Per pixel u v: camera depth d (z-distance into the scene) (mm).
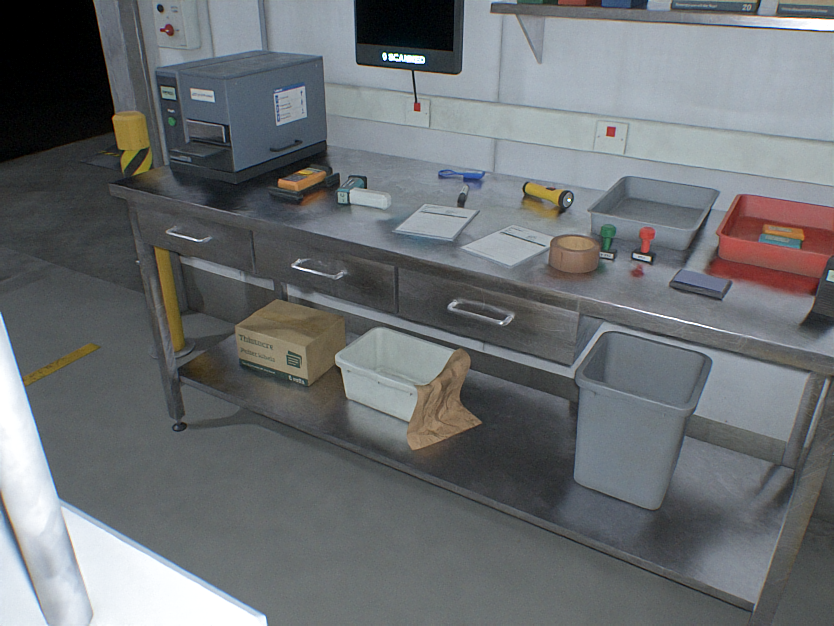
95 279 3624
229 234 1933
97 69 9459
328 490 2241
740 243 1555
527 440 2121
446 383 2153
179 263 3216
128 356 2956
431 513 2152
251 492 2232
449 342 2598
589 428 1839
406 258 1622
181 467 2336
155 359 2936
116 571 404
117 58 2743
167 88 2055
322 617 1821
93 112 7113
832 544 2047
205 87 1978
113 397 2692
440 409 2204
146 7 2698
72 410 2617
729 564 1702
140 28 2746
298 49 2416
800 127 1742
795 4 1494
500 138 2112
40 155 5695
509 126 2081
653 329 1379
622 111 1946
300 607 1848
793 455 1996
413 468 2010
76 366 2886
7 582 397
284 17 2393
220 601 386
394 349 2404
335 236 1713
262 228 1825
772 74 1727
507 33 2023
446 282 1619
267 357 2403
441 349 2294
